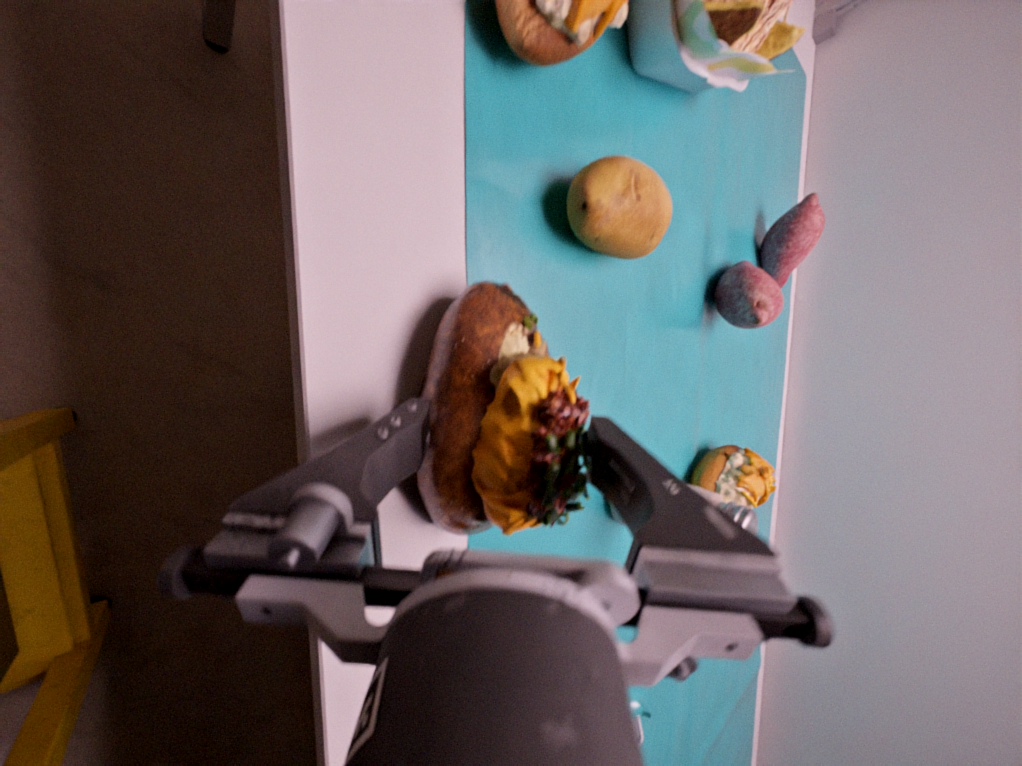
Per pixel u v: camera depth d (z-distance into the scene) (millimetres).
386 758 55
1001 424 521
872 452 624
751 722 739
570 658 66
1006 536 525
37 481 483
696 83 344
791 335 696
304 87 163
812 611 101
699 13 250
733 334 507
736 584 102
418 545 218
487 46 219
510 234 242
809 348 679
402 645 71
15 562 476
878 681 639
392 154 190
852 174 619
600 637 75
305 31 161
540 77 248
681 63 289
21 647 485
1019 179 496
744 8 259
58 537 507
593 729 58
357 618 89
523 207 247
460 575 78
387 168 189
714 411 482
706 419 470
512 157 238
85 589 539
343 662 88
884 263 598
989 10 505
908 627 606
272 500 109
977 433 538
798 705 731
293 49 159
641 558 107
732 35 272
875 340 612
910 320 581
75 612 523
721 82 328
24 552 480
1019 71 491
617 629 370
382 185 188
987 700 548
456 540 236
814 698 710
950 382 554
